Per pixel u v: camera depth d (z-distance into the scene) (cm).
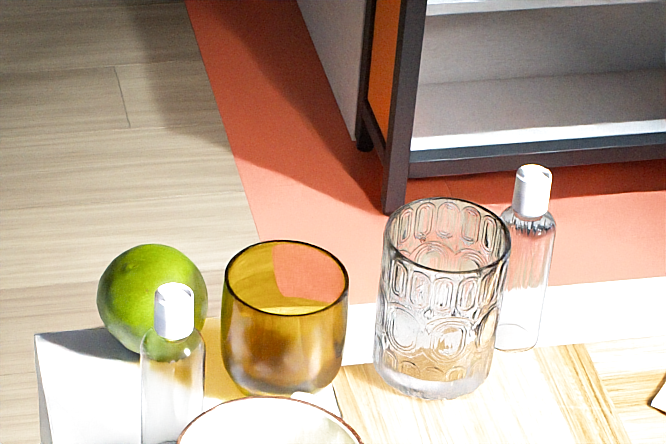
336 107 309.6
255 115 306.5
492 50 296.4
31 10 325.5
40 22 322.9
